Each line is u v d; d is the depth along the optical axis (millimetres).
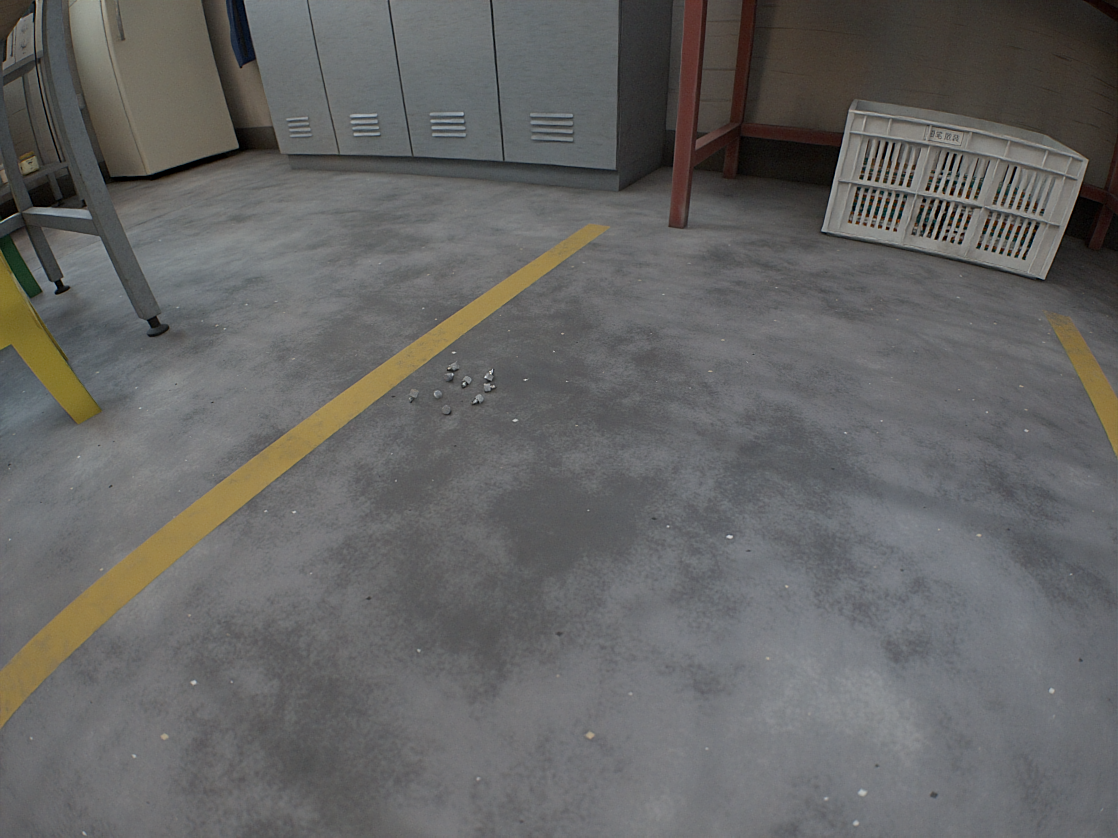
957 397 646
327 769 325
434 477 559
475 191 1559
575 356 751
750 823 294
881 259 1048
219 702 360
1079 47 956
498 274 1009
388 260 1100
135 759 316
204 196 1817
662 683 373
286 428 635
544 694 370
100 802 283
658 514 508
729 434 602
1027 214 920
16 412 689
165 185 2135
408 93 1592
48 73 563
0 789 245
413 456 587
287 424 642
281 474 567
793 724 342
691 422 622
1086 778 263
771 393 665
